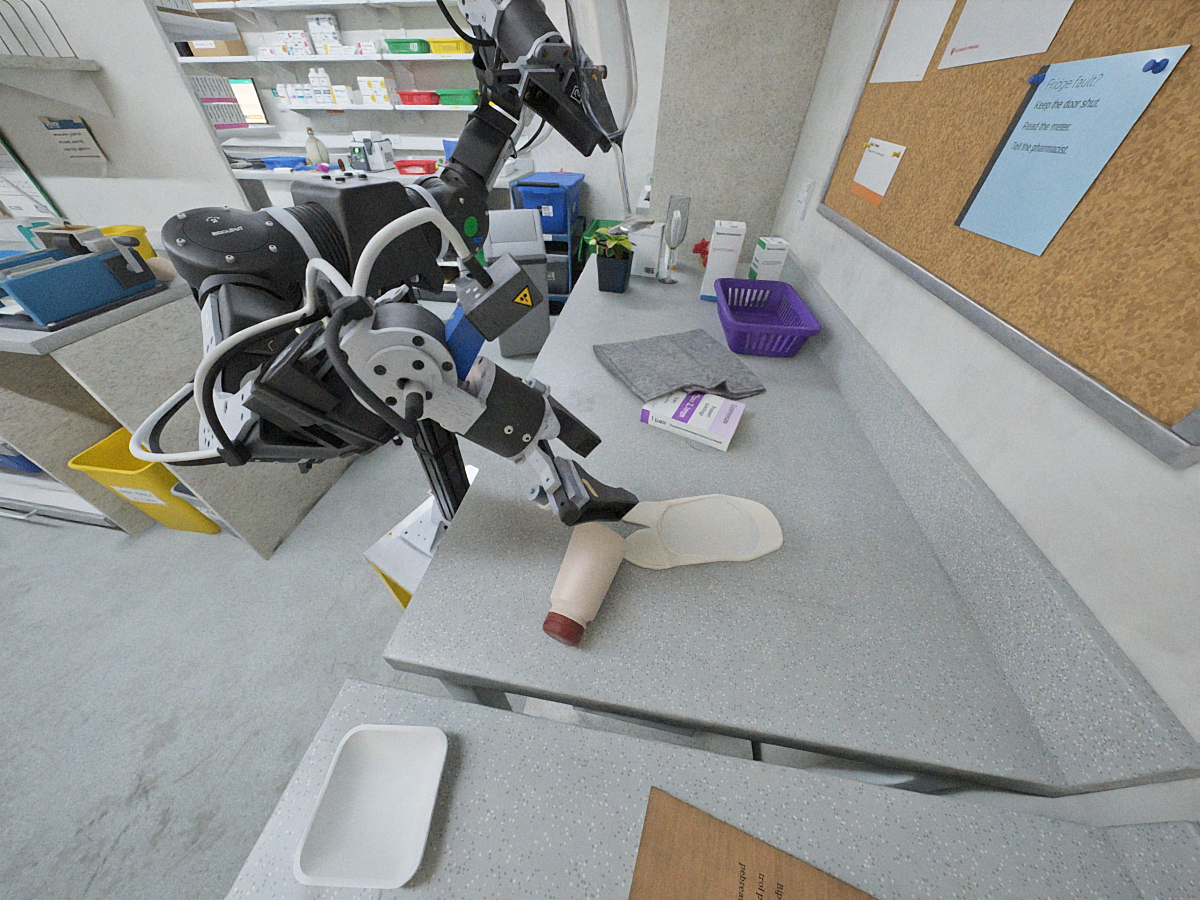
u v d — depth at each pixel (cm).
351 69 276.9
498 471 53.4
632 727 89.6
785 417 63.4
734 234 89.9
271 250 39.5
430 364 20.6
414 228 51.6
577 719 90.6
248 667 115.5
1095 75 33.2
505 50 39.9
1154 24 29.5
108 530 151.4
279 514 145.4
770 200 121.6
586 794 28.4
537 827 27.1
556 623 34.2
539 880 25.2
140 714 106.0
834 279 80.1
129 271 95.3
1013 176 40.2
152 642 120.3
